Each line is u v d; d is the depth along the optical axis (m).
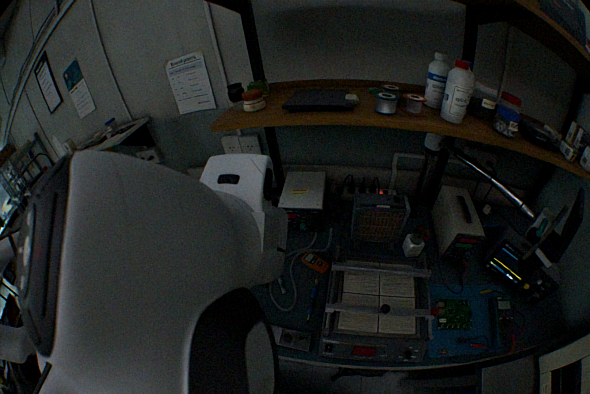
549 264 0.256
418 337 0.425
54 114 0.743
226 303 0.088
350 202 0.857
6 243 0.162
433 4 0.312
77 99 0.678
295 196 0.731
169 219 0.064
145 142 0.828
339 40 0.487
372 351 0.447
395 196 0.588
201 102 0.714
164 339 0.056
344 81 0.522
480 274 0.562
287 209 0.697
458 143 0.640
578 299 0.265
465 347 0.426
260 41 0.522
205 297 0.080
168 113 0.768
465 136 0.325
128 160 0.059
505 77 0.375
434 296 0.552
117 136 0.680
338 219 0.711
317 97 0.413
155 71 0.610
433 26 0.369
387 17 0.395
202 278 0.078
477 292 0.523
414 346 0.422
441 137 0.509
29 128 0.823
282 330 0.546
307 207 0.691
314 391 0.989
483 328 0.444
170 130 0.839
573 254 0.342
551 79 0.262
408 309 0.443
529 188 0.644
